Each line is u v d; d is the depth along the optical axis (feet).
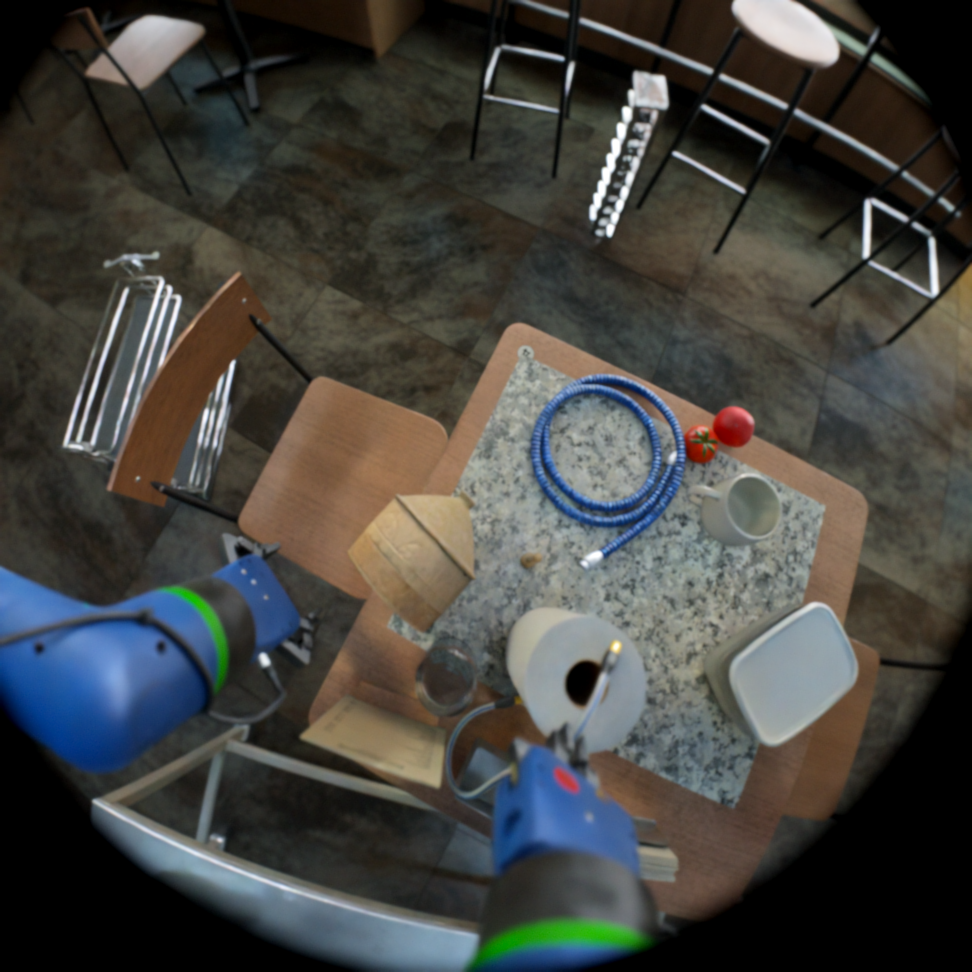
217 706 4.220
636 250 5.926
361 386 5.299
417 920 1.974
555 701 1.479
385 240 5.947
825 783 2.761
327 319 5.574
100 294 5.700
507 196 6.189
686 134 6.636
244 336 2.991
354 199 6.163
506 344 2.740
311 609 4.535
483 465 2.502
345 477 3.474
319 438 3.569
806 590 2.293
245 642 1.349
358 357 5.415
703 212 6.151
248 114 6.727
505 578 2.318
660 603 2.280
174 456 2.755
